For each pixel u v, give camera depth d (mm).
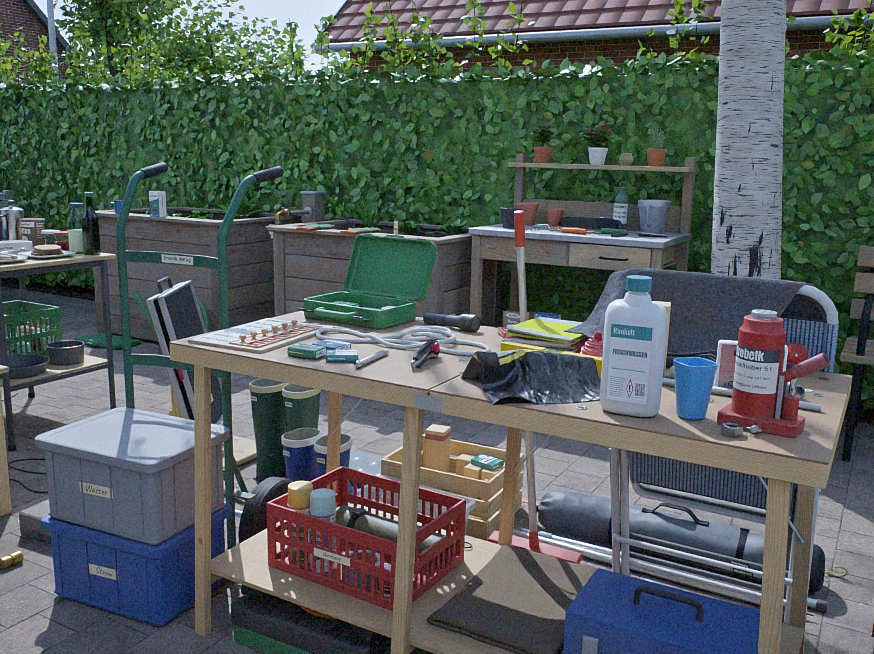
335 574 2007
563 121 4449
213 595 2246
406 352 1852
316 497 1971
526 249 3952
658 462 2088
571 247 3814
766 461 1276
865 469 3292
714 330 1803
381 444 3445
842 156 3816
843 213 3854
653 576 2404
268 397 2943
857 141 3775
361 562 1887
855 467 3311
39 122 6597
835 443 1368
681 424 1392
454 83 4731
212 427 2229
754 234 3455
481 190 4761
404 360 1780
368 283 2340
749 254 3473
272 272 5135
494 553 2147
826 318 1745
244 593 2023
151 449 2062
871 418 3892
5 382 3207
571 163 4466
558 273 4612
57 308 3670
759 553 2346
